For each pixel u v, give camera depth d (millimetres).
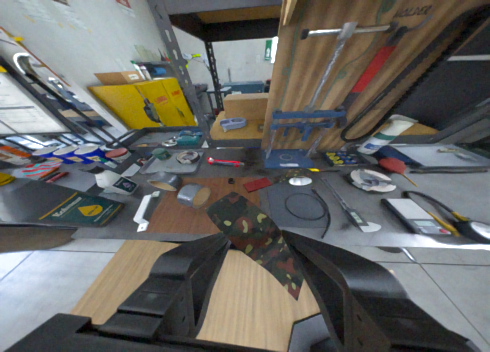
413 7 219
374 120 425
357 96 347
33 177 526
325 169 447
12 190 201
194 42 1950
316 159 513
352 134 484
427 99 627
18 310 735
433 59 281
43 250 984
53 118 349
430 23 235
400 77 299
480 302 674
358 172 433
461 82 528
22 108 330
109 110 1179
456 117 533
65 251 969
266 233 104
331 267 51
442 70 578
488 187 370
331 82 326
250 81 2384
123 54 1319
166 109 1331
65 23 896
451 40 254
